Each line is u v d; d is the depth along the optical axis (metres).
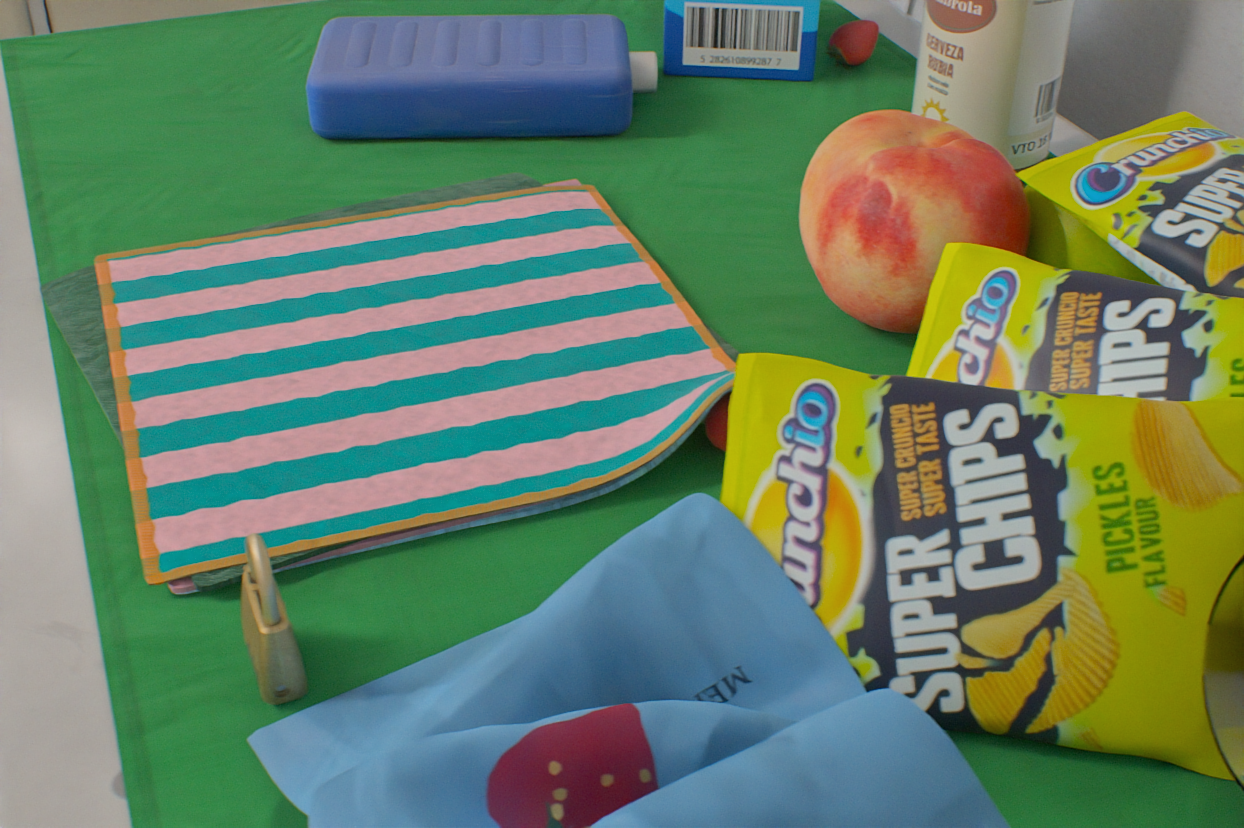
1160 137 0.598
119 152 0.766
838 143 0.614
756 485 0.458
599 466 0.542
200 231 0.699
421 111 0.766
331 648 0.477
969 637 0.433
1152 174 0.567
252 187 0.735
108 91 0.827
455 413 0.569
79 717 0.455
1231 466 0.437
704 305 0.648
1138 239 0.548
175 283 0.645
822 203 0.605
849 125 0.618
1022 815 0.425
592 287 0.645
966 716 0.437
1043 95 0.703
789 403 0.459
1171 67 0.888
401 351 0.603
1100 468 0.433
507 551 0.516
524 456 0.547
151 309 0.628
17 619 0.489
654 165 0.757
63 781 0.435
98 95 0.823
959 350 0.511
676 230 0.702
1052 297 0.497
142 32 0.898
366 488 0.531
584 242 0.677
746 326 0.634
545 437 0.557
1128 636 0.426
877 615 0.439
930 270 0.581
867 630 0.440
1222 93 0.854
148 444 0.552
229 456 0.546
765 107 0.815
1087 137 0.792
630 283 0.648
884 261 0.584
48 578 0.505
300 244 0.674
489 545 0.518
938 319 0.522
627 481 0.540
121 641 0.479
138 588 0.500
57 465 0.556
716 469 0.554
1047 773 0.437
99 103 0.814
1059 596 0.428
